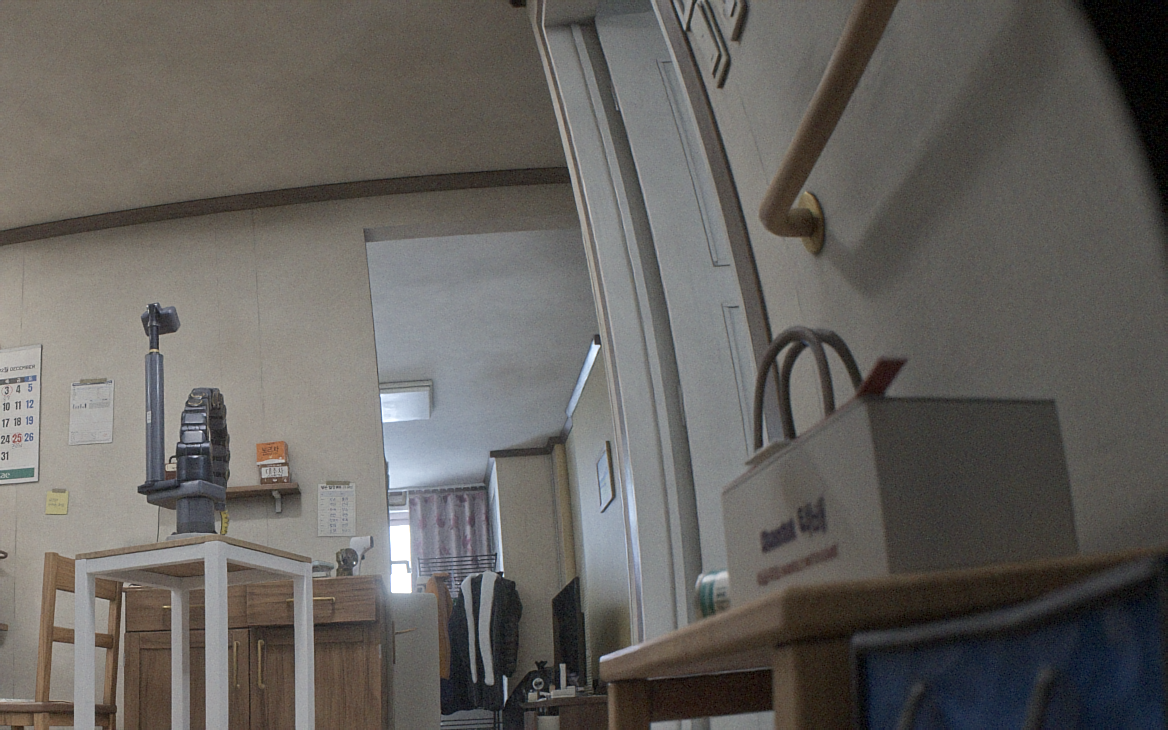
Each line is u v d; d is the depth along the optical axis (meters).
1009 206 0.433
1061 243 0.376
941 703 0.244
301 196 3.539
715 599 0.639
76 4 2.524
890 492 0.368
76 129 3.177
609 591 5.027
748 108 0.931
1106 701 0.146
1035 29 0.337
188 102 3.009
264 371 3.482
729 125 1.012
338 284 3.451
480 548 7.960
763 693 0.746
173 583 2.805
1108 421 0.350
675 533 1.813
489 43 2.569
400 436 6.734
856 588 0.342
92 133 3.202
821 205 0.782
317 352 3.432
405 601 3.826
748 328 1.065
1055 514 0.336
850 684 0.341
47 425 3.715
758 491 0.523
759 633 0.387
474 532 8.003
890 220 0.633
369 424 3.326
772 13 0.780
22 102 3.013
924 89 0.514
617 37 1.989
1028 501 0.343
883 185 0.632
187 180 3.508
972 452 0.357
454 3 2.409
